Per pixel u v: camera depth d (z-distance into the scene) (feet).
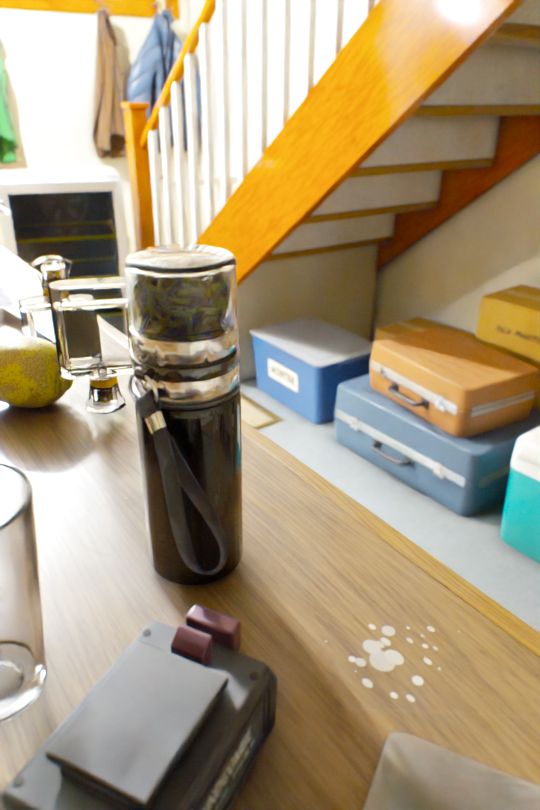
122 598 1.387
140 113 9.619
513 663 1.240
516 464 5.869
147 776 0.829
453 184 8.758
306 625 1.322
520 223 8.219
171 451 1.180
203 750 0.901
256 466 1.872
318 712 1.139
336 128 6.229
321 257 9.649
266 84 7.083
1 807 0.985
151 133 9.448
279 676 1.208
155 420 1.197
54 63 12.180
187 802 0.839
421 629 1.316
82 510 1.671
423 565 1.497
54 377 2.093
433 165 7.611
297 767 1.047
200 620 1.074
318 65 10.522
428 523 6.526
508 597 5.590
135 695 0.938
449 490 6.642
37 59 11.996
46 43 11.982
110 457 1.909
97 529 1.600
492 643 1.285
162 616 1.341
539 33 5.497
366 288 10.417
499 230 8.497
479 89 6.461
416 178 8.646
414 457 6.909
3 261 3.983
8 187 8.158
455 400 6.423
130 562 1.491
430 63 5.168
